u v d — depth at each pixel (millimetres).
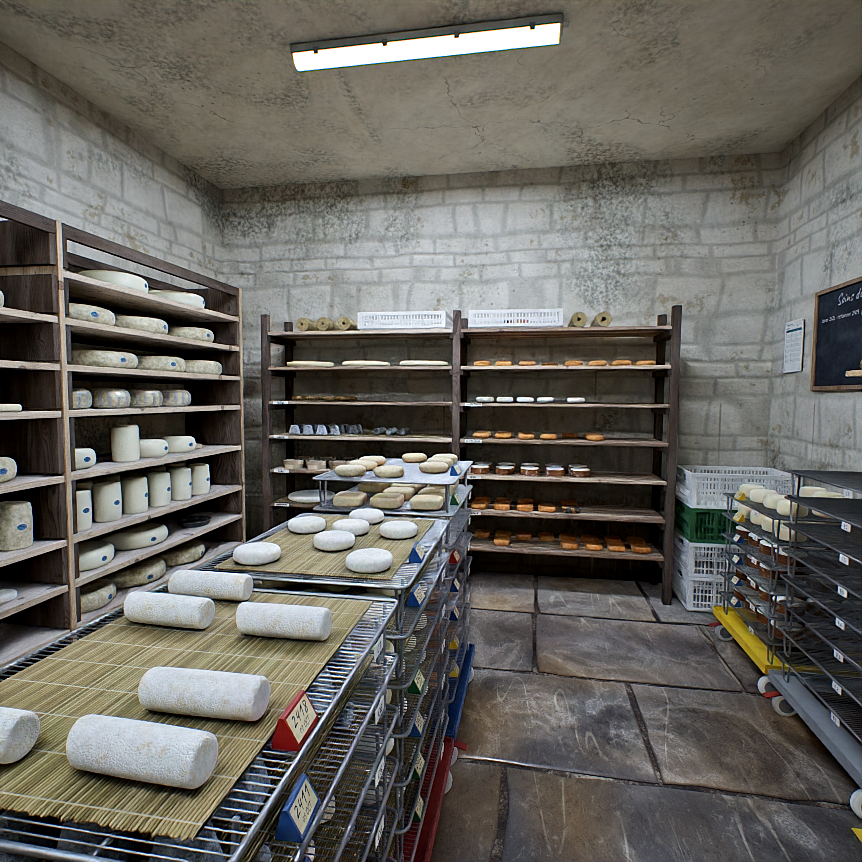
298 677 748
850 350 2685
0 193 2459
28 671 759
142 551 2850
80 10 2241
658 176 3638
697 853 1538
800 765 1909
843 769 1890
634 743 2024
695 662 2646
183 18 2285
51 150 2712
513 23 2265
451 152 3527
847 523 1738
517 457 3920
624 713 2216
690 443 3712
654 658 2684
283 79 2722
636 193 3670
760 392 3608
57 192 2753
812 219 3097
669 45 2441
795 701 2024
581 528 3875
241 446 3740
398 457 4078
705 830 1620
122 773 532
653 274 3678
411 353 4010
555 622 3104
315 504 3756
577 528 3880
